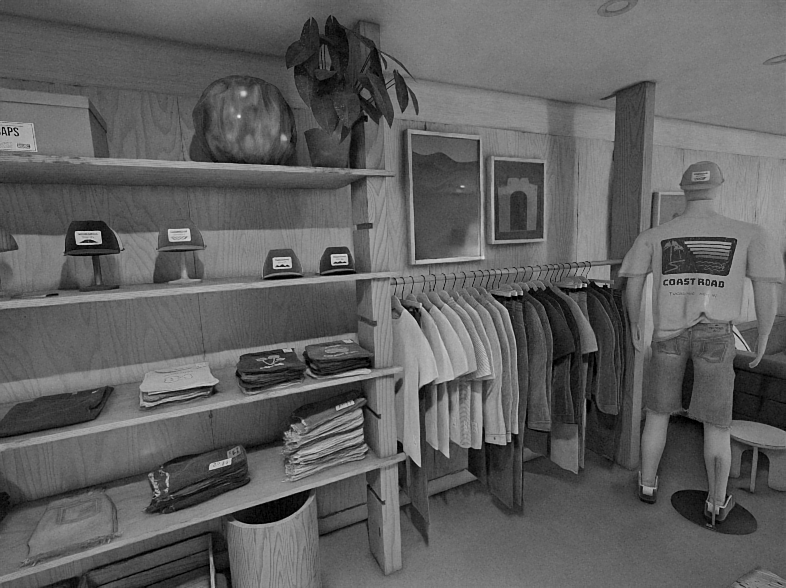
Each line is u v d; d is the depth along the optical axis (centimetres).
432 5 151.4
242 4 146.0
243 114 144.8
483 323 192.6
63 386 164.6
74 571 172.9
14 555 133.6
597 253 296.3
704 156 342.1
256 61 184.3
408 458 242.0
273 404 203.0
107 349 169.9
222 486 163.9
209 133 147.3
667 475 261.5
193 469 164.4
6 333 155.0
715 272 200.7
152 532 142.6
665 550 200.4
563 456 235.2
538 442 253.9
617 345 220.2
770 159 389.9
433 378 164.5
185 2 143.4
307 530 167.4
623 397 268.3
